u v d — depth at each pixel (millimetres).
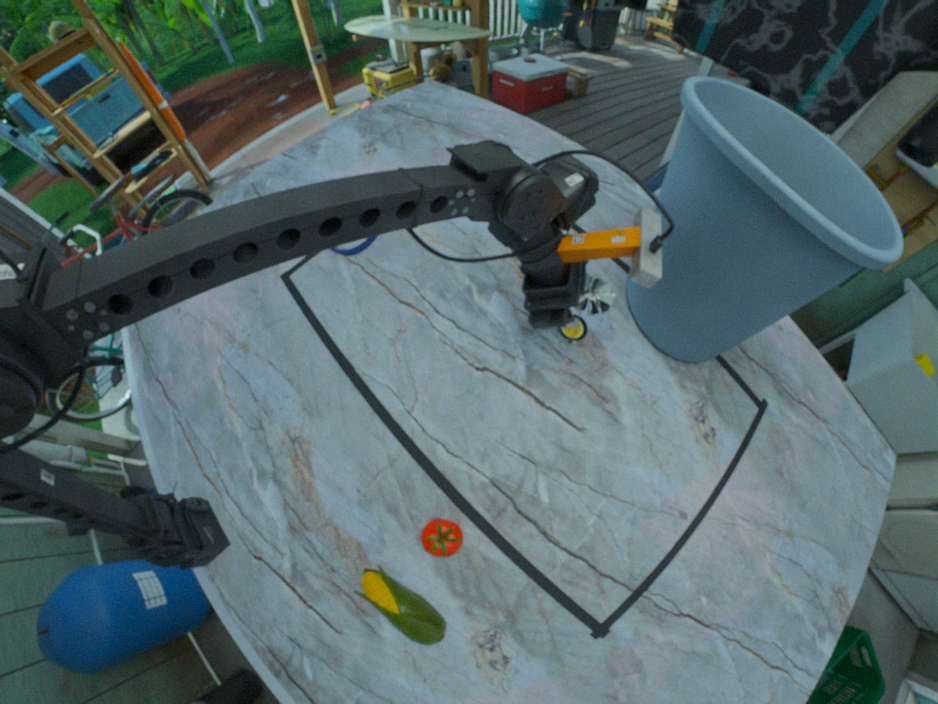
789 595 344
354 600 396
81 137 1135
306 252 187
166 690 622
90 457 984
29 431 724
